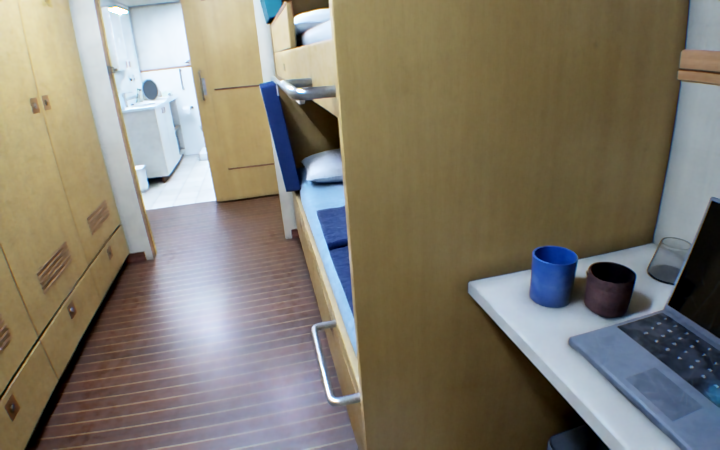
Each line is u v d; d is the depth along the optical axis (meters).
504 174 0.822
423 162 0.772
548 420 1.147
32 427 1.329
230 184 3.797
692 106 0.832
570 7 0.730
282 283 2.402
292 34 1.438
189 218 3.500
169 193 4.219
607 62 0.788
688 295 0.672
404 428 1.013
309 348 1.856
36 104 1.706
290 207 2.899
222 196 3.818
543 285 0.770
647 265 0.893
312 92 0.734
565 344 0.682
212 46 3.359
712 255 0.637
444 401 1.011
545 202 0.869
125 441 1.408
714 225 0.638
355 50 0.673
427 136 0.755
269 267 2.594
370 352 0.901
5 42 1.481
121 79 4.565
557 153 0.834
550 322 0.740
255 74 3.516
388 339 0.900
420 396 0.985
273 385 1.656
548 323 0.738
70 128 2.043
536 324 0.738
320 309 1.885
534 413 1.118
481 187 0.820
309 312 2.115
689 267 0.676
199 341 1.945
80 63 2.243
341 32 0.659
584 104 0.809
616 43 0.778
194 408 1.556
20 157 1.546
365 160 0.744
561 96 0.790
